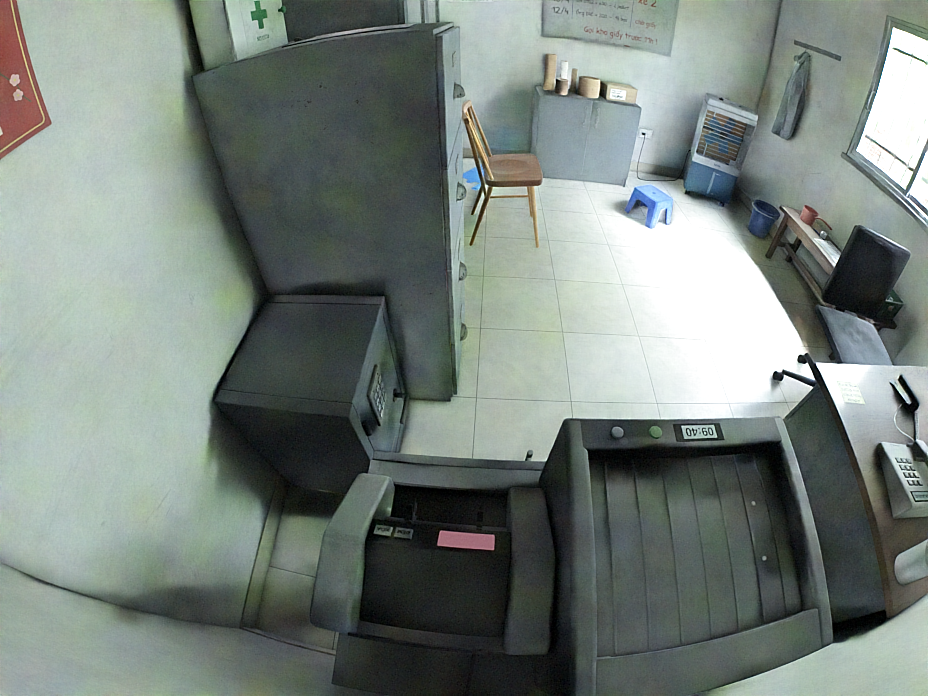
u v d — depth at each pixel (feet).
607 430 1.530
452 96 2.780
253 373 3.144
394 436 4.477
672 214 8.704
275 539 3.946
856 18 3.167
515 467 2.169
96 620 1.027
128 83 1.556
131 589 1.739
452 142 2.992
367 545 1.442
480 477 2.129
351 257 3.504
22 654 0.337
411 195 2.982
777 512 1.274
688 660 0.888
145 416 2.174
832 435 2.167
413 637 1.281
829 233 6.063
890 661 0.495
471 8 7.420
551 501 1.662
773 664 0.784
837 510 1.932
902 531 1.339
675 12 6.554
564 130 8.592
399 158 2.738
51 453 1.329
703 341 5.850
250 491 3.557
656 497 1.409
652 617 1.086
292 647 2.754
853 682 0.540
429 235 3.269
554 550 1.386
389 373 4.144
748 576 1.117
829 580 1.773
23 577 0.867
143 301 2.141
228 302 3.205
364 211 3.119
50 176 1.200
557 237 7.841
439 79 2.262
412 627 1.308
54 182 1.239
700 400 5.084
